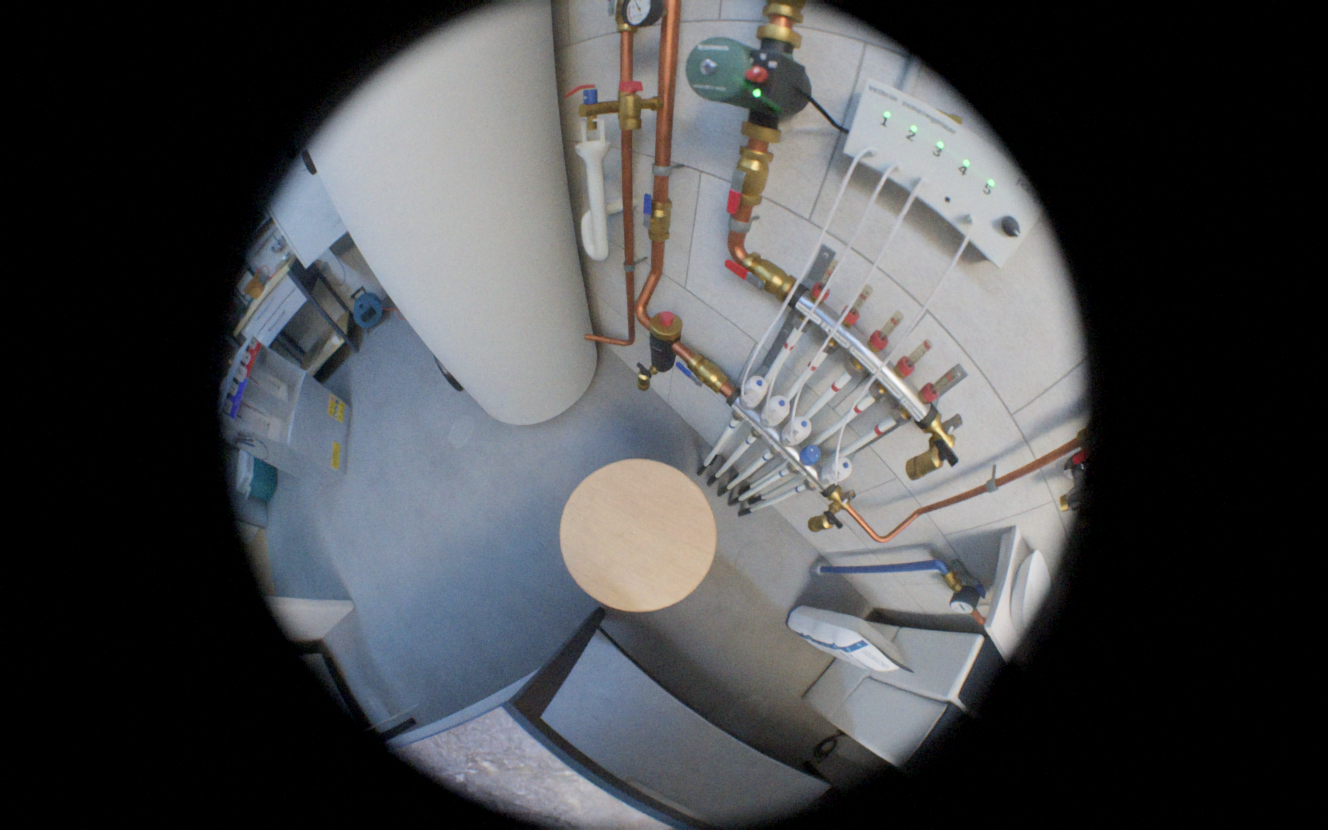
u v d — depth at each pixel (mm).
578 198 736
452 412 1148
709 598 859
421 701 491
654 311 848
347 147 137
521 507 982
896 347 243
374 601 681
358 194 219
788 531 971
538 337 740
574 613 815
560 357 873
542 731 168
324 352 1117
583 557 503
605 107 305
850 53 101
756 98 152
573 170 652
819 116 205
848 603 814
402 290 440
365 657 512
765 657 738
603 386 1236
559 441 1113
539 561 894
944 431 279
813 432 623
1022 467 172
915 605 556
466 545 889
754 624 806
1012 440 204
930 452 270
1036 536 160
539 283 624
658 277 626
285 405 597
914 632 481
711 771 366
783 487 754
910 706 253
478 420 1137
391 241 329
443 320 539
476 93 205
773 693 655
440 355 676
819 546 899
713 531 536
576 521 536
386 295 1574
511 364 750
